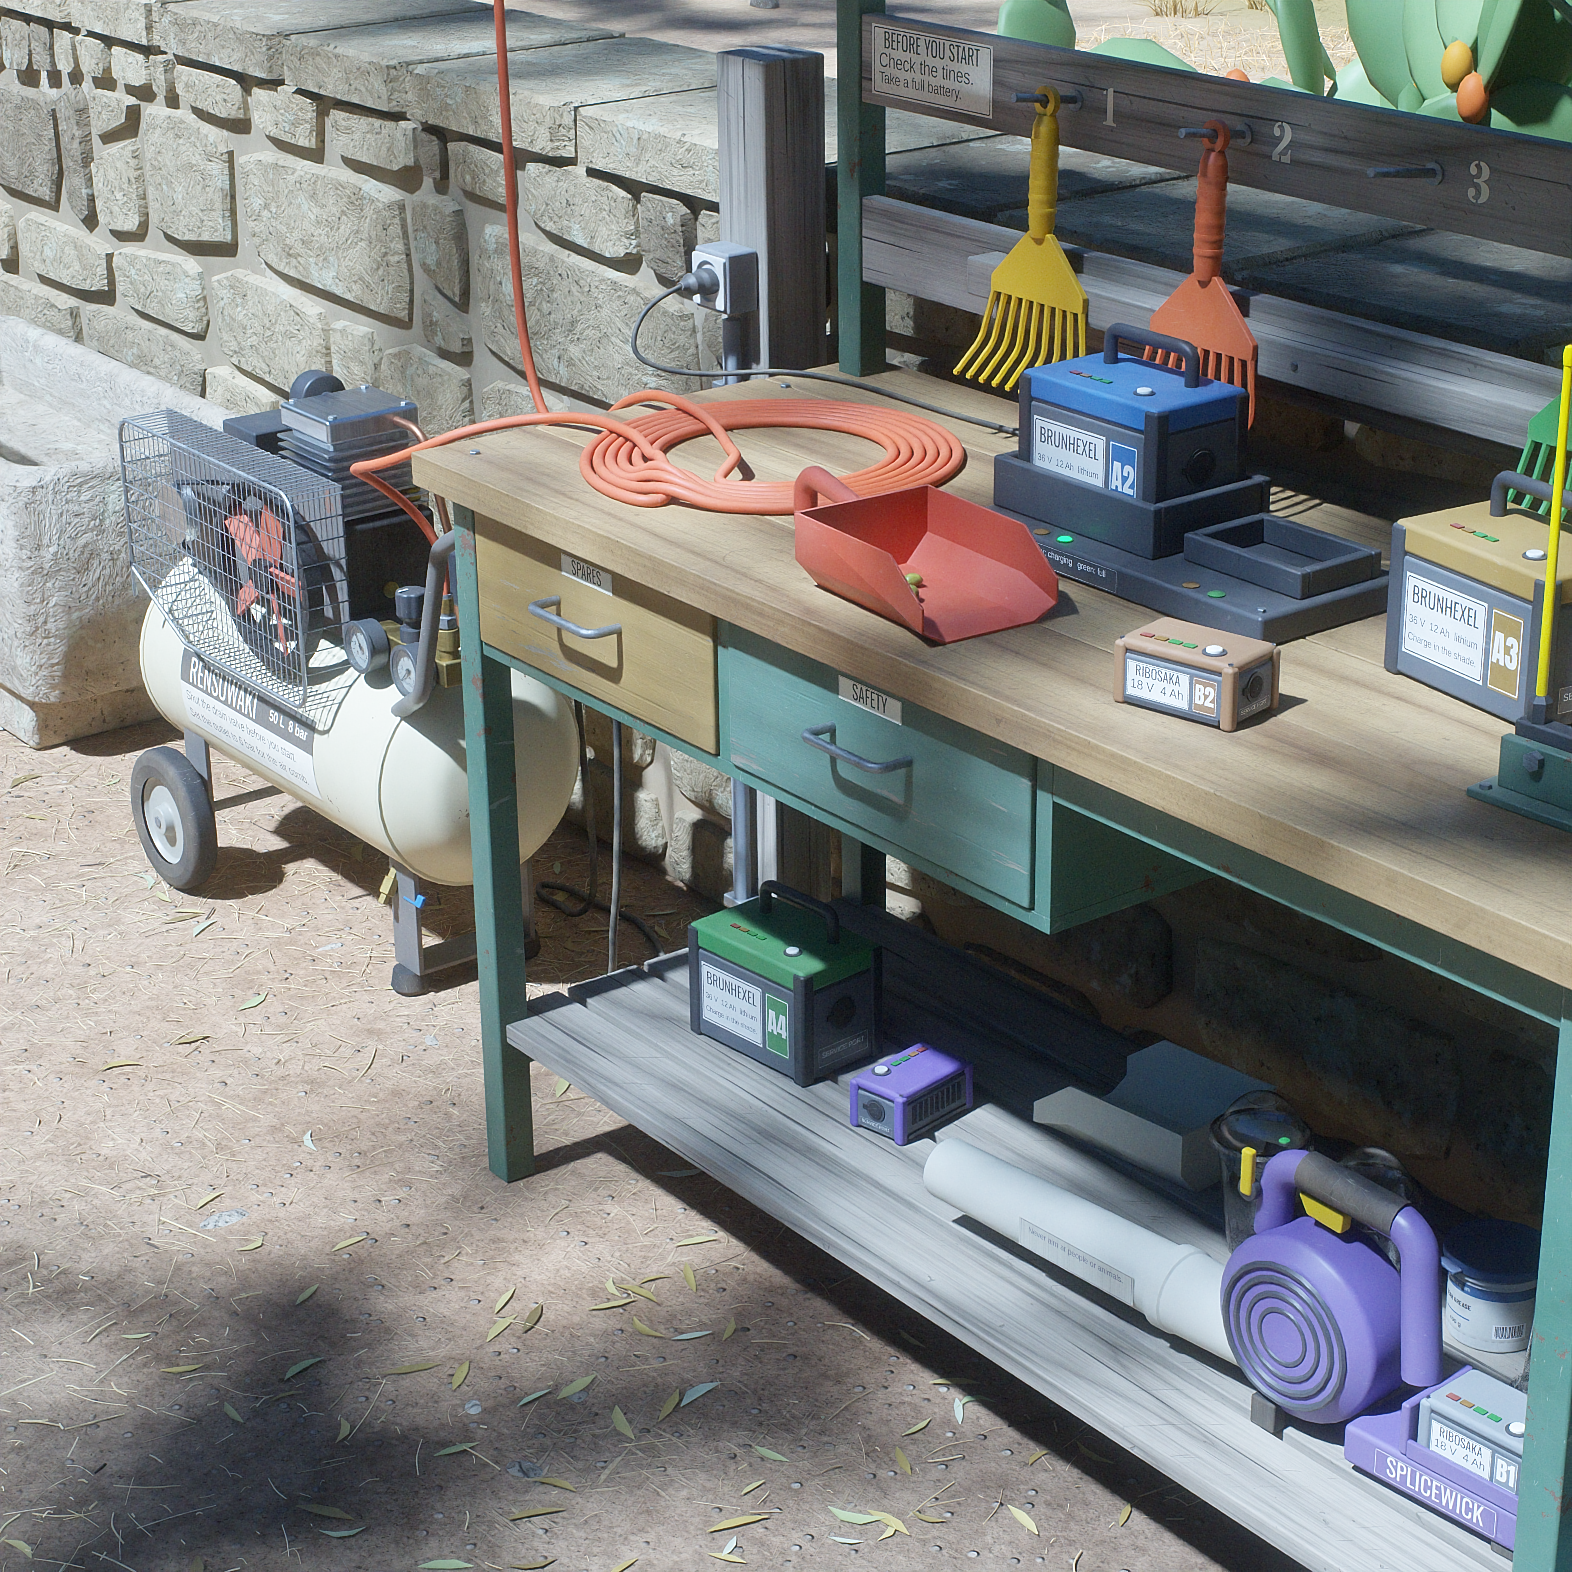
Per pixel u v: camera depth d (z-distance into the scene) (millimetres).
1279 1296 2778
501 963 3574
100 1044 4023
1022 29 5610
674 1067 3504
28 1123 3832
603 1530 3059
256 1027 4061
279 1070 3950
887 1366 3316
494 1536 3051
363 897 4423
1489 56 3977
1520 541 2623
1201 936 3592
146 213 5295
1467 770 2525
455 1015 4082
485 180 4392
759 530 3117
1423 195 2902
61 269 5573
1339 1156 3300
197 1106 3865
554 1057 3532
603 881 4456
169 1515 3089
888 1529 3053
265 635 4047
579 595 3235
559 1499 3106
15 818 4698
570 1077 3513
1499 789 2466
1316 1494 2753
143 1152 3760
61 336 5468
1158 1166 3229
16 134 5588
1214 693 2602
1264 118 3038
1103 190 3668
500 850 3525
